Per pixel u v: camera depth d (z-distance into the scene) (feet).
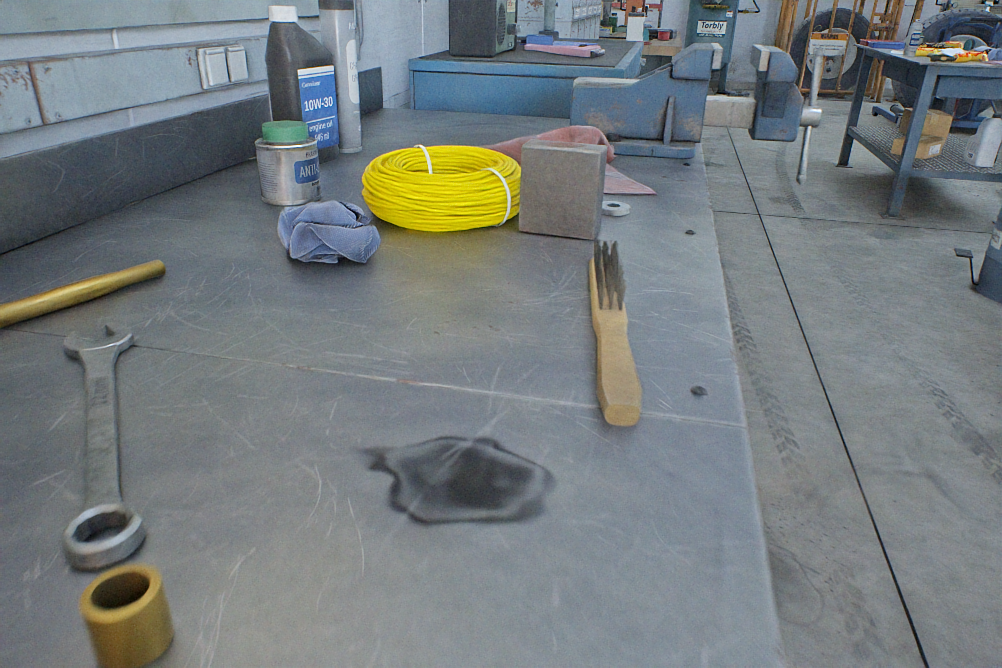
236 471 1.342
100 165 2.732
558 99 5.566
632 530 1.221
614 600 1.079
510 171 2.748
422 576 1.114
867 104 28.519
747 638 1.022
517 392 1.631
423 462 1.381
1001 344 8.756
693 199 3.208
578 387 1.658
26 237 2.444
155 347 1.788
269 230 2.656
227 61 3.431
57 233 2.566
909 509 5.873
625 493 1.311
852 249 11.941
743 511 1.273
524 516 1.244
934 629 4.757
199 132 3.295
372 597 1.073
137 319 1.932
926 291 10.294
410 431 1.477
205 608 1.047
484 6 5.611
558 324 1.969
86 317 1.935
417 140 4.289
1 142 2.477
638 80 4.208
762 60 3.756
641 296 2.165
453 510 1.257
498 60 5.612
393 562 1.139
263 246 2.493
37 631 1.003
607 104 4.088
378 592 1.082
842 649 4.592
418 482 1.322
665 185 3.430
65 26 2.586
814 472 6.299
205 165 3.366
